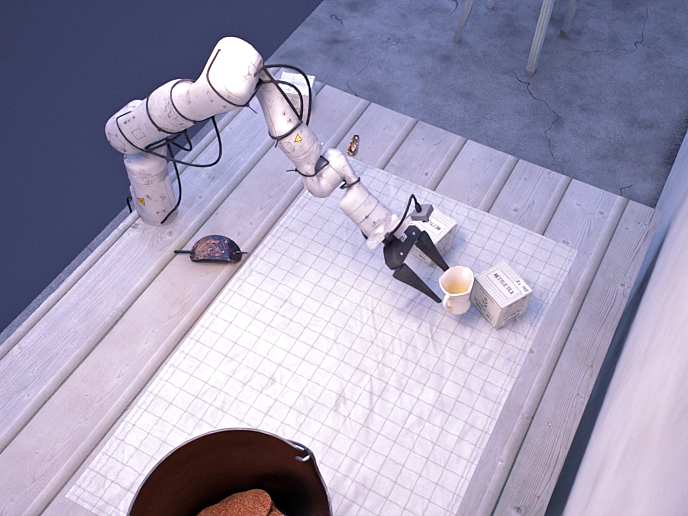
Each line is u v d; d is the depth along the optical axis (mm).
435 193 1993
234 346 1700
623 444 1133
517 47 3682
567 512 1482
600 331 1752
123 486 1506
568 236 1918
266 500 1397
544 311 1779
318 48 3640
